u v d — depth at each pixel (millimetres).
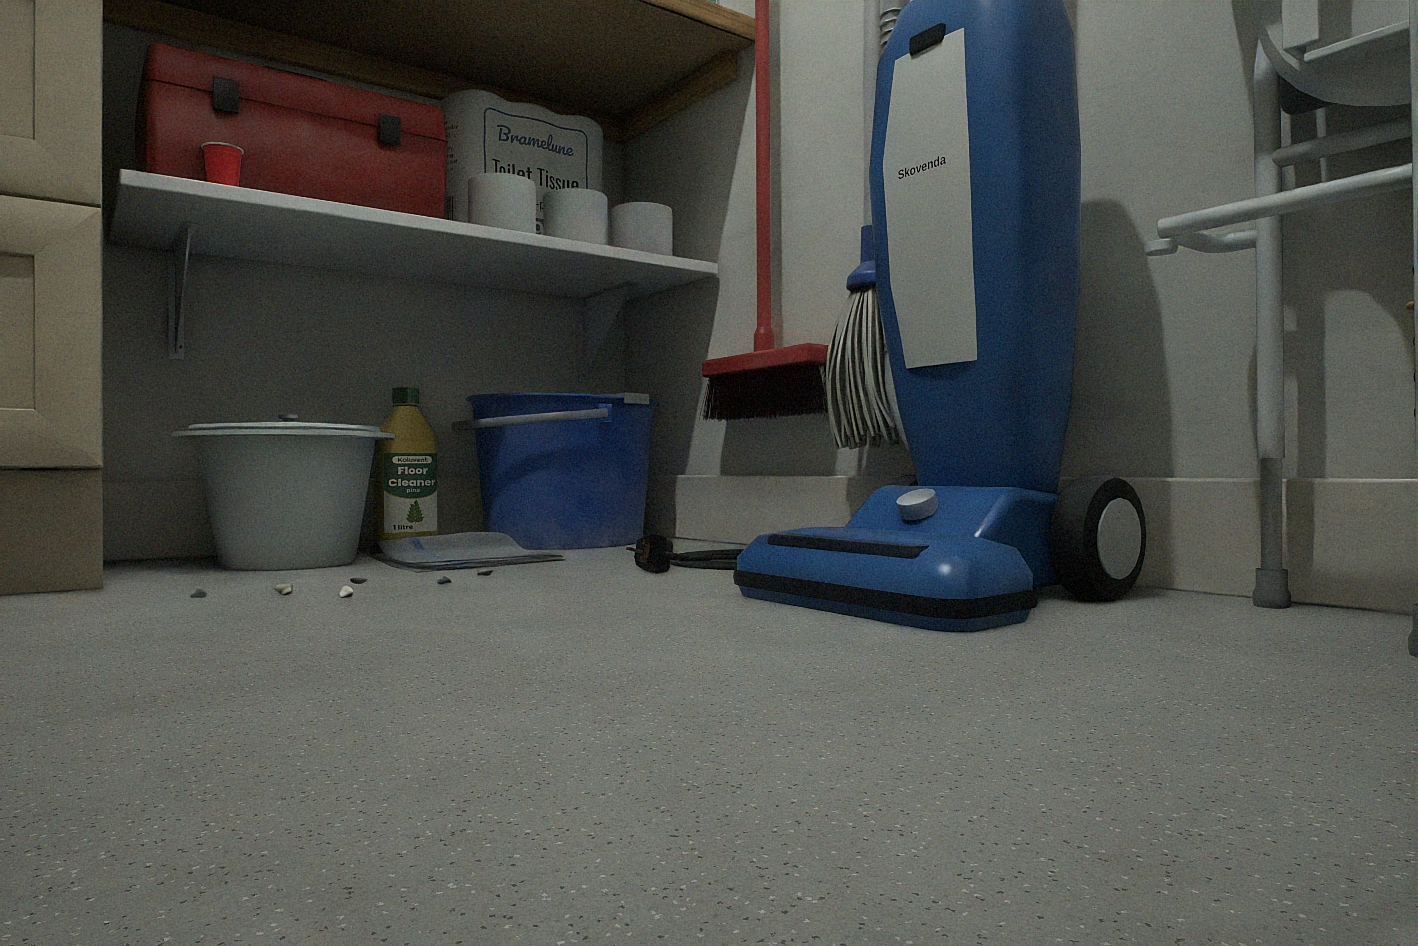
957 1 891
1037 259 858
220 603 898
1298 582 839
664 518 1719
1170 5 945
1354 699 498
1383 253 794
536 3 1371
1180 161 939
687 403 1680
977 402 890
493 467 1460
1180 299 941
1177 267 943
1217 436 911
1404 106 779
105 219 1322
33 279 933
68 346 947
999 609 727
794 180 1432
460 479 1635
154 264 1360
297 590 992
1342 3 731
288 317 1474
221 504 1179
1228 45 898
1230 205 749
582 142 1662
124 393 1336
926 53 907
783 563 866
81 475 1007
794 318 1435
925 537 801
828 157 1369
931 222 899
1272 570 816
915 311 929
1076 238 899
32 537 979
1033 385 871
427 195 1334
